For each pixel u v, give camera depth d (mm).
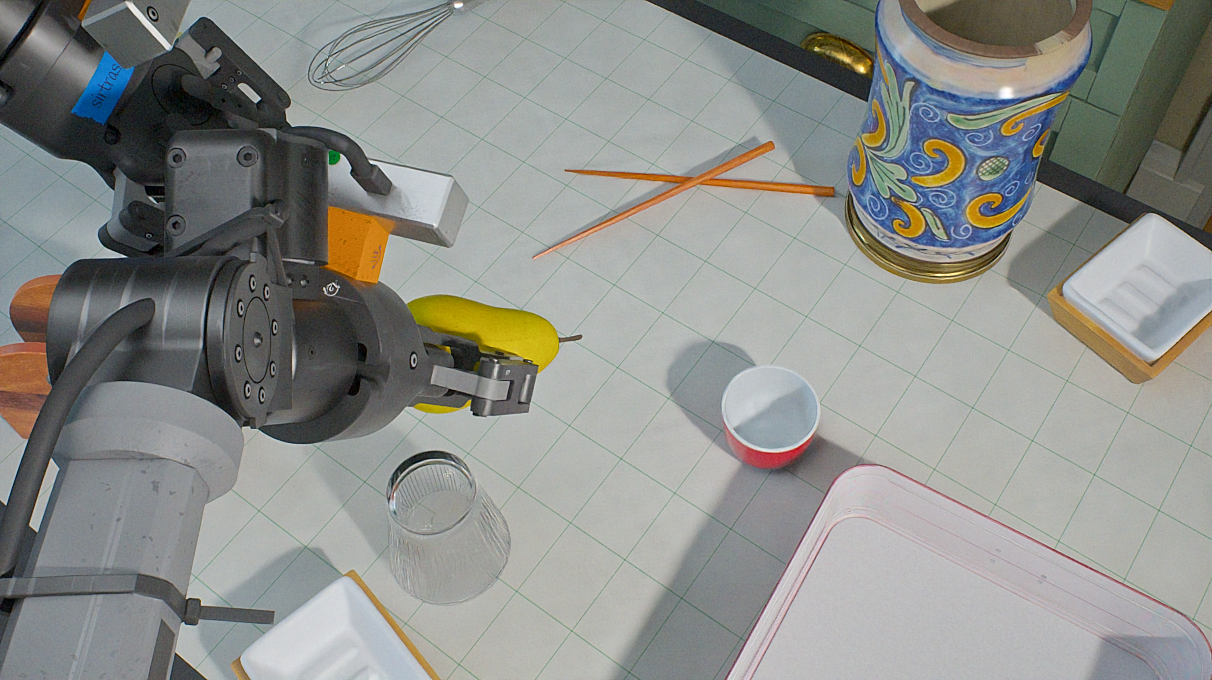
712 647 791
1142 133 1534
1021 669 772
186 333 360
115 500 336
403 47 1135
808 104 1070
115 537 329
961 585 806
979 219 885
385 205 502
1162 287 910
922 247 912
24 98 481
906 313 937
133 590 318
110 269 374
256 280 387
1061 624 787
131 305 356
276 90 594
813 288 954
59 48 477
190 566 343
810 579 813
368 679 762
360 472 877
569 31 1138
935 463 861
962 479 853
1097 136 1173
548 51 1124
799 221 994
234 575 835
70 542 329
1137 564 811
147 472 342
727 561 825
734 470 865
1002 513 837
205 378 361
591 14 1151
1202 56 1712
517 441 886
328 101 1098
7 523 327
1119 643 778
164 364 356
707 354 923
